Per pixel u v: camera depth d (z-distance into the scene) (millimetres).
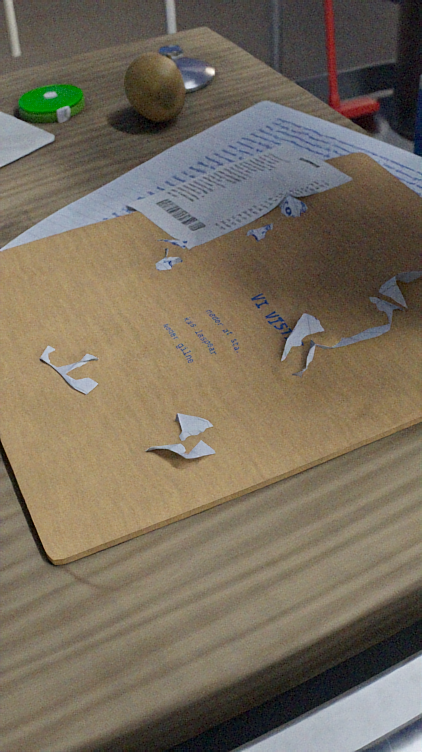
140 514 337
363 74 2483
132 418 374
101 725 277
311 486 350
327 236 471
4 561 327
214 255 462
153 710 281
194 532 335
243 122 584
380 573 318
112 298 438
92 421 375
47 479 351
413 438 367
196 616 307
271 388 385
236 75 649
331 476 353
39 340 415
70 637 302
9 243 485
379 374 390
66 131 589
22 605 312
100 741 274
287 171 525
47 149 570
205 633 302
